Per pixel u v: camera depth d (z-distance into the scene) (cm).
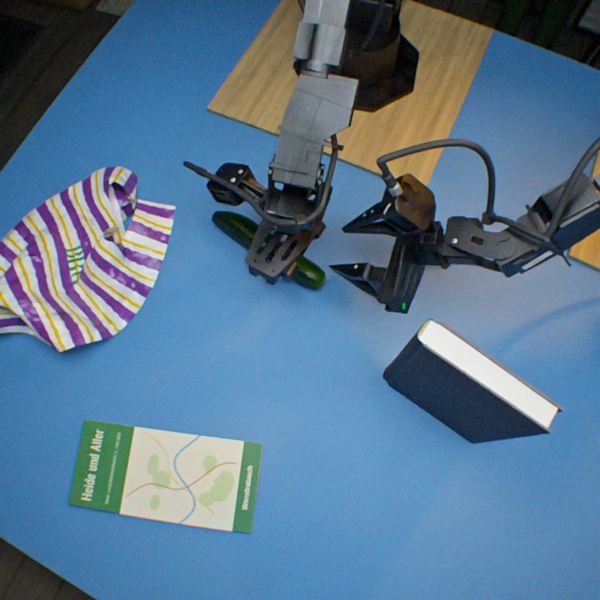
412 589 57.0
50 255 68.2
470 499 59.9
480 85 78.8
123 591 57.7
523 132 75.8
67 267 70.0
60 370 66.4
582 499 59.3
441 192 72.8
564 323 66.2
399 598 56.7
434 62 79.3
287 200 51.7
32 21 205.5
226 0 86.3
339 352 66.0
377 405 63.8
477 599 56.3
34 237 71.9
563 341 65.5
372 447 62.2
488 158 42.7
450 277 68.7
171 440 62.4
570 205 41.9
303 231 58.2
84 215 71.7
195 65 81.7
